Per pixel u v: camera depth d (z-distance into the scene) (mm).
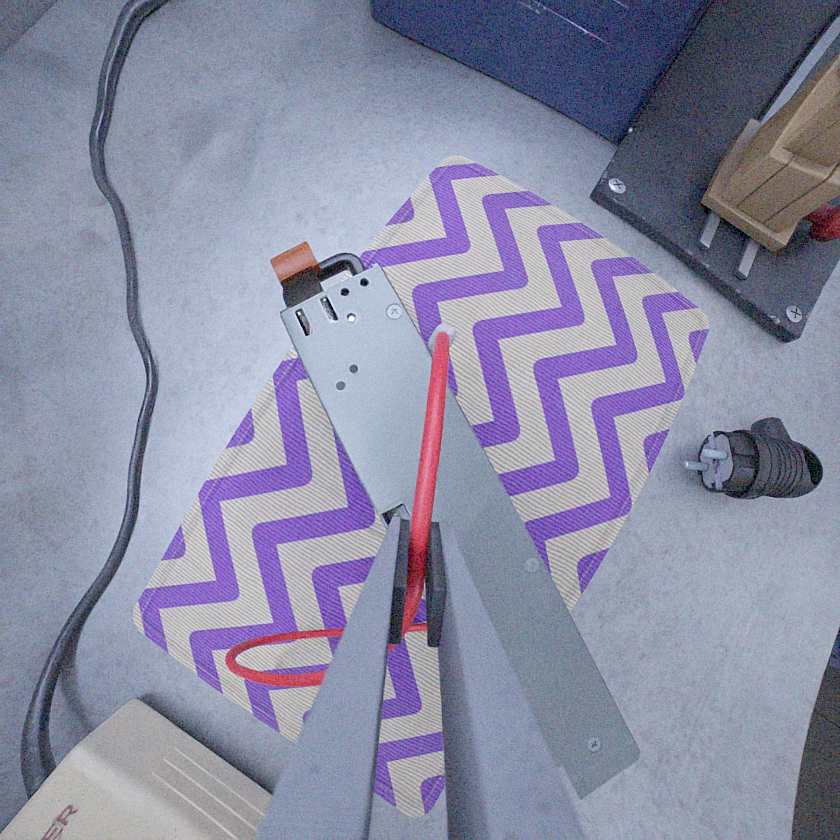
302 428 228
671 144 259
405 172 258
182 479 225
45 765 183
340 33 279
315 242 248
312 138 261
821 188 204
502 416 233
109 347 235
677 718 213
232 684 205
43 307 237
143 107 263
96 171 246
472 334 239
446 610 66
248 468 224
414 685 210
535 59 243
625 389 238
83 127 258
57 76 263
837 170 201
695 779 209
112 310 238
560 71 241
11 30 266
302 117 264
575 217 258
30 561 213
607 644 219
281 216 251
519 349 239
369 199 254
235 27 276
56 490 220
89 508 219
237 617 211
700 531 230
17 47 264
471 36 252
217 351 237
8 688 204
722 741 212
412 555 91
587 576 222
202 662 206
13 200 248
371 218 252
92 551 216
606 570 226
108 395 230
